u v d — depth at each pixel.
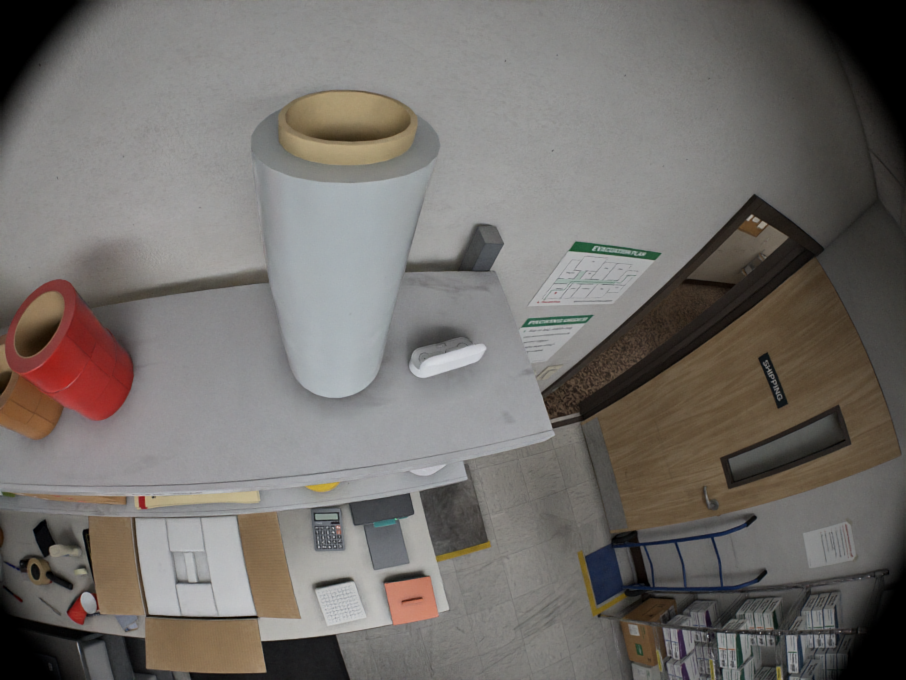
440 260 0.586
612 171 0.463
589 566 2.069
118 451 0.284
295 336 0.281
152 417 0.318
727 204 0.569
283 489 0.640
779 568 1.061
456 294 0.511
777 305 1.094
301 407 0.380
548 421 0.453
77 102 0.157
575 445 2.501
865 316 0.741
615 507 2.183
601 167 0.454
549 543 2.104
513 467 2.306
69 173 0.212
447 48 0.266
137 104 0.201
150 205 0.312
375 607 0.987
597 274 0.734
